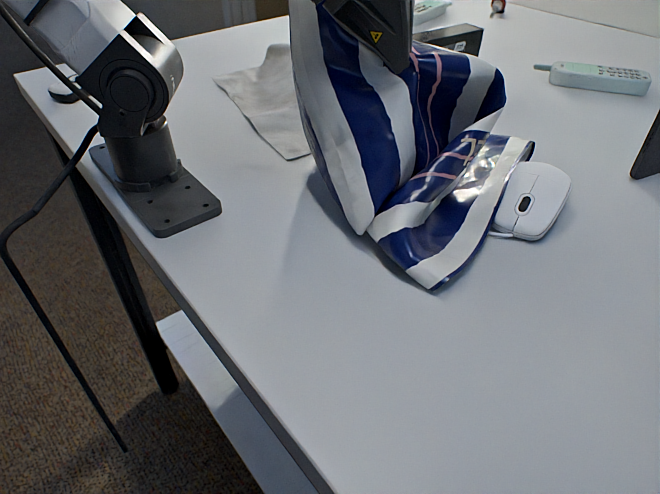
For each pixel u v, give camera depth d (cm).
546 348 33.7
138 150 44.6
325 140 42.1
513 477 26.9
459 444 28.3
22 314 152.4
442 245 41.0
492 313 36.2
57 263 170.9
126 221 45.4
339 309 36.6
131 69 39.6
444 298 37.4
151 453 117.5
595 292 37.9
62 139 58.3
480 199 44.5
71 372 135.6
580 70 68.4
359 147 40.0
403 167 40.2
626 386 31.3
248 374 32.1
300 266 40.3
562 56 79.6
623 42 85.0
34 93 68.6
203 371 108.1
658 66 75.9
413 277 38.0
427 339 34.3
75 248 177.3
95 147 54.2
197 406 127.3
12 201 200.8
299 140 57.2
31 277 165.5
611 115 62.4
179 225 43.4
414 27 92.4
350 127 40.1
